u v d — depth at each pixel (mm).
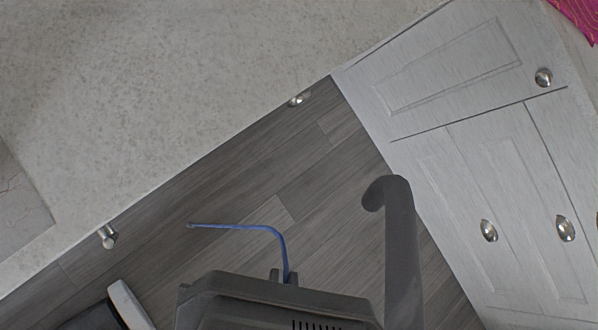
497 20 877
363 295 1507
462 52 1014
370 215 1568
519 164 1067
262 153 1427
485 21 899
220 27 458
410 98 1264
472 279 1527
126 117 402
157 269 1229
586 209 948
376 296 1529
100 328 950
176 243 1265
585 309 1121
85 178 378
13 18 364
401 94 1286
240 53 463
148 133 409
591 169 880
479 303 1670
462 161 1228
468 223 1380
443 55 1068
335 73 1555
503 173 1132
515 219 1178
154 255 1232
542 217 1097
